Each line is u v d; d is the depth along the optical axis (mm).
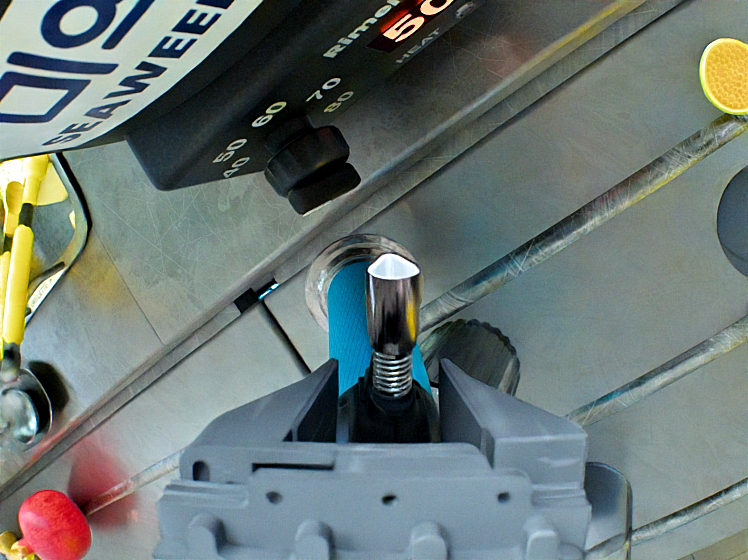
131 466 527
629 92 284
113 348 409
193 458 109
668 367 311
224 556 93
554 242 320
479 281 343
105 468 548
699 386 308
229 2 133
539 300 334
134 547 574
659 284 304
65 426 470
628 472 338
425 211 347
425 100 276
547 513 96
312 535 92
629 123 289
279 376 421
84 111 143
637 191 294
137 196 361
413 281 149
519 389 353
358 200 326
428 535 91
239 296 430
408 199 349
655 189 292
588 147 301
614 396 328
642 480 336
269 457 108
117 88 140
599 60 286
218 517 97
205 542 92
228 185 332
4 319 360
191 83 167
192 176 200
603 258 314
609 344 324
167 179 194
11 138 136
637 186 293
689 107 273
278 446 110
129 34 118
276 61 166
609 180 301
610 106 290
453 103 271
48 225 497
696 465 319
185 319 371
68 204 478
